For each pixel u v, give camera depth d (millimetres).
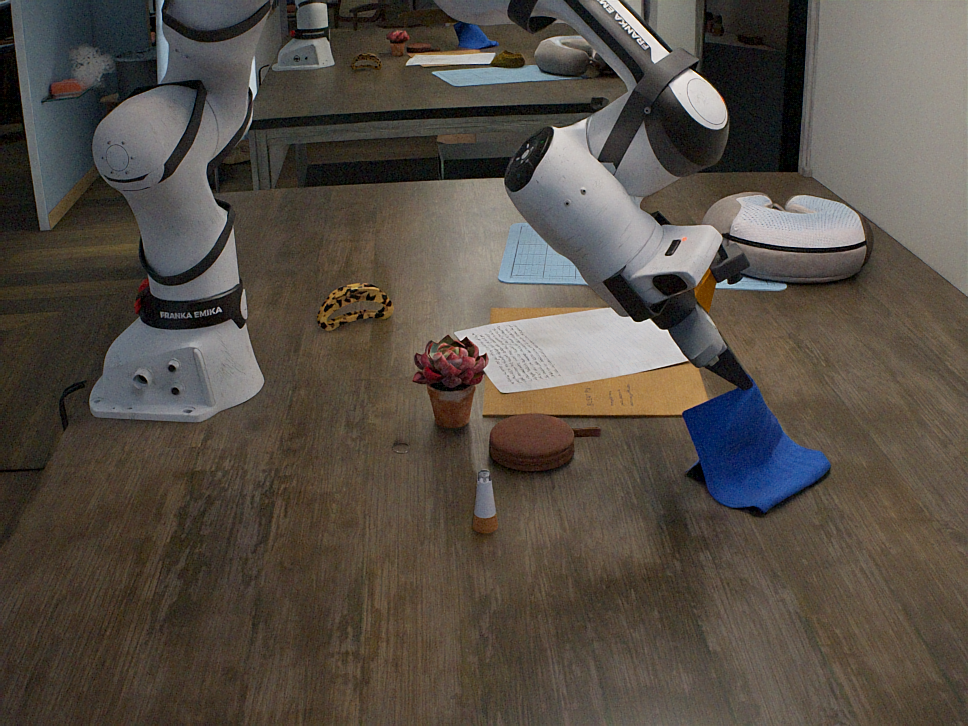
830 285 1584
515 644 857
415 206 1985
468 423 1205
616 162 951
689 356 945
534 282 1600
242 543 994
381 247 1772
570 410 1220
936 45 1554
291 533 1009
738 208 1611
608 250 932
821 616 873
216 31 1033
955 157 1539
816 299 1532
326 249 1770
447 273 1650
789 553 960
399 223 1891
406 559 969
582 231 922
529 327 1440
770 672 812
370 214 1946
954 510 1010
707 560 955
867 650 828
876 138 1828
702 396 1245
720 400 1029
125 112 1042
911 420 1186
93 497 1069
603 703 790
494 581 936
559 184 907
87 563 961
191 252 1167
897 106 1726
